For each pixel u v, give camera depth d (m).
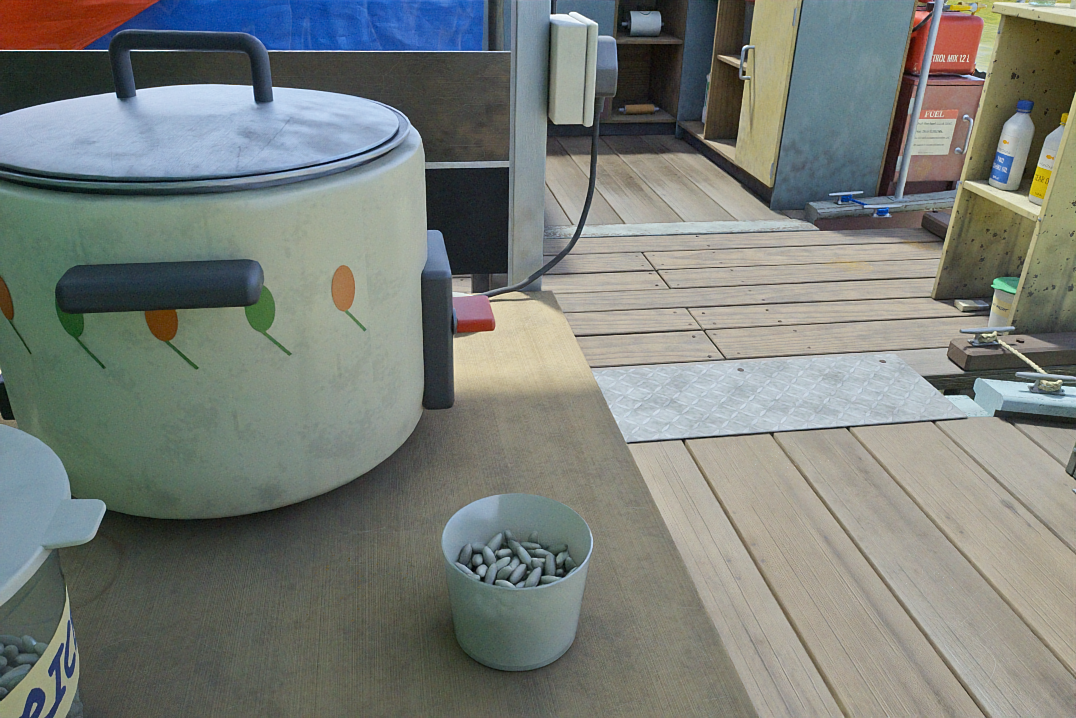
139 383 0.450
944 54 2.881
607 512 0.546
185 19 2.257
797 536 1.411
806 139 2.858
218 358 0.450
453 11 2.365
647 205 2.967
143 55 0.971
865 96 2.826
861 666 1.169
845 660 1.178
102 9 2.172
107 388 0.453
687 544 1.384
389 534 0.521
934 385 1.937
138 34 0.493
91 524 0.296
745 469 1.576
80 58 0.962
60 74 0.965
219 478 0.482
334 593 0.476
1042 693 1.136
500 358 0.728
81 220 0.412
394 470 0.580
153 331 0.437
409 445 0.607
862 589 1.304
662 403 1.766
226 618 0.457
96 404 0.459
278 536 0.517
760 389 1.829
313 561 0.498
